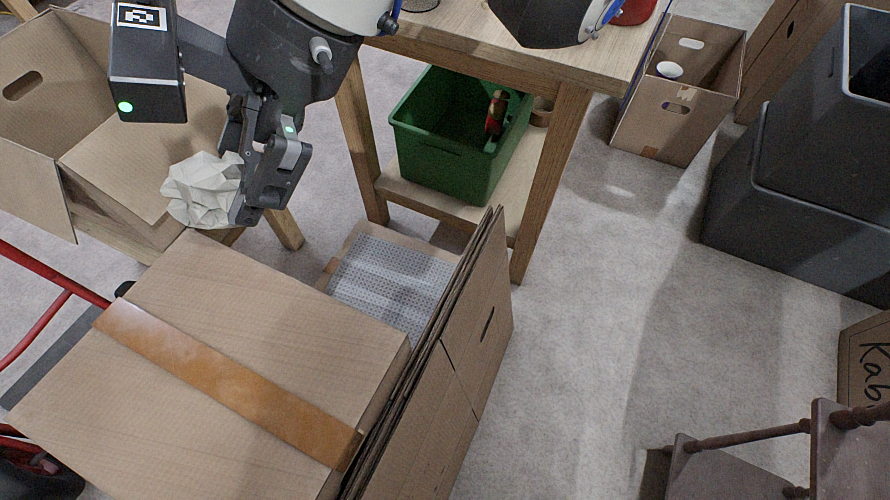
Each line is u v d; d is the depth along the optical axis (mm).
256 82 270
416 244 1100
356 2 223
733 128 1655
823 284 1279
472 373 884
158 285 595
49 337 1220
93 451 485
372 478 543
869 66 941
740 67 1347
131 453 484
